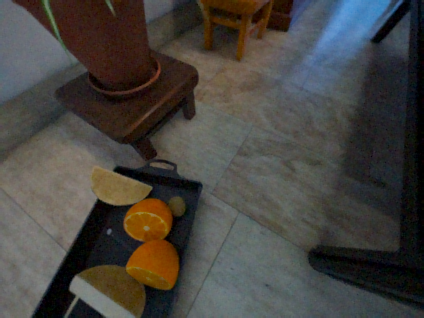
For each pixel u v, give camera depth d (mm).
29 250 334
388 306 296
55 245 339
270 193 400
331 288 308
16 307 290
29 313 286
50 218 365
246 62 682
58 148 458
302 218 371
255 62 683
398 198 397
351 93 591
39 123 479
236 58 679
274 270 321
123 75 294
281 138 485
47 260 325
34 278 311
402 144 479
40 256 329
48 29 221
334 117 530
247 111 539
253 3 500
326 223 366
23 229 353
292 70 657
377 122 521
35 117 464
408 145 252
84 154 449
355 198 396
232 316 287
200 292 303
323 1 1034
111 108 318
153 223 292
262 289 306
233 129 500
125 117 307
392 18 692
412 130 261
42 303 251
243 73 644
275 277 316
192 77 377
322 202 390
